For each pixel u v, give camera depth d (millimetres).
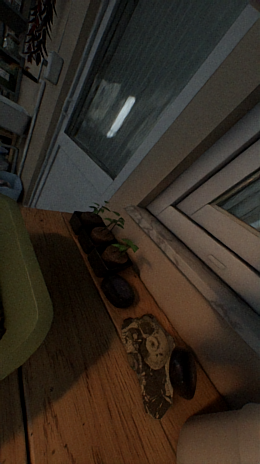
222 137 280
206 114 268
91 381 161
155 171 341
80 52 705
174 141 310
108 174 572
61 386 147
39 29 839
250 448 115
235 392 222
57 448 119
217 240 303
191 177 318
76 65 736
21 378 141
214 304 217
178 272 292
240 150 271
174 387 176
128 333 216
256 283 237
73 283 243
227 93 246
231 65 244
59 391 143
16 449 110
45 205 1095
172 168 311
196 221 323
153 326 236
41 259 248
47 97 952
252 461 110
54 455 116
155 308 294
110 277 267
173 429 165
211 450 133
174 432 163
